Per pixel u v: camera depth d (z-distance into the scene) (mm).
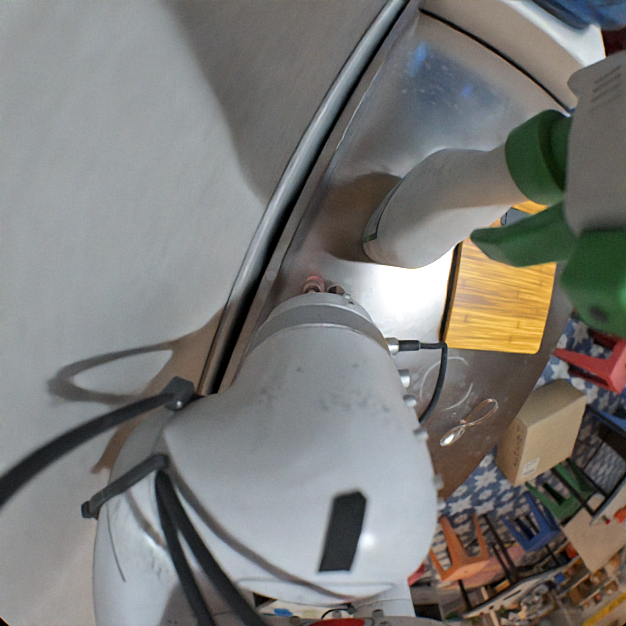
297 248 283
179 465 58
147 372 108
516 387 307
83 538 65
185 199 83
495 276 266
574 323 1138
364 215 274
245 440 58
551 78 201
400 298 290
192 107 59
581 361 934
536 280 264
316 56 109
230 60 58
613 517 627
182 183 76
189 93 54
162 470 59
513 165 68
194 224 98
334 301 159
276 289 270
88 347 61
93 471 75
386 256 193
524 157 61
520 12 131
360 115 234
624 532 704
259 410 67
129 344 85
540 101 226
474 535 1510
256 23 54
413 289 287
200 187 88
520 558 1702
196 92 56
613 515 619
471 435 323
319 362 80
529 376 304
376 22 147
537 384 1216
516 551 1635
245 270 194
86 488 70
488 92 233
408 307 291
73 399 58
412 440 59
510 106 234
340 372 75
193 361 175
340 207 274
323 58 119
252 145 110
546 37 141
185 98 54
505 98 232
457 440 325
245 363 103
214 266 142
